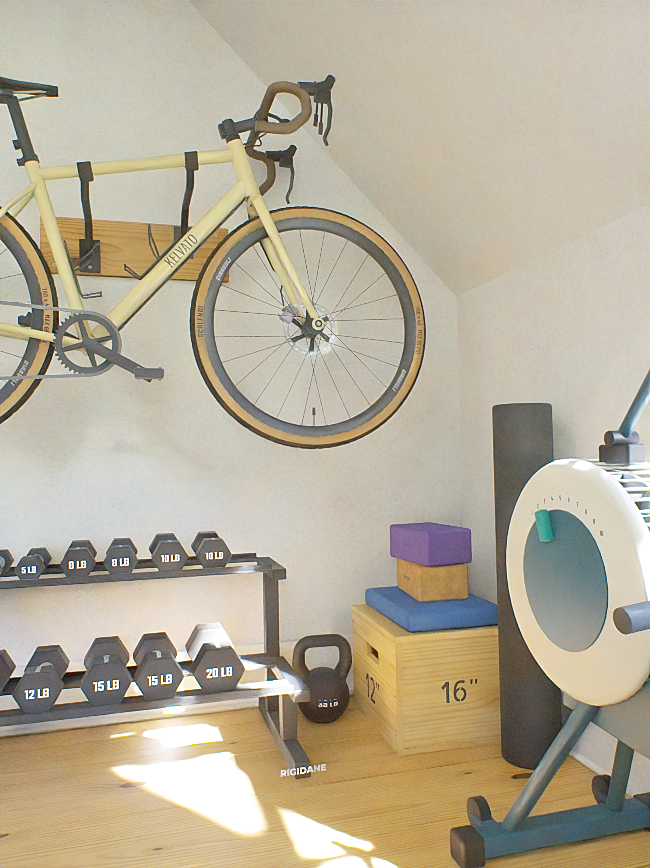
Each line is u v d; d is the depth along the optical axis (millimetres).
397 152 2061
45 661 1741
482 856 1314
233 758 1812
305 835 1441
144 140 2180
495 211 1946
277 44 2077
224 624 2187
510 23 1450
